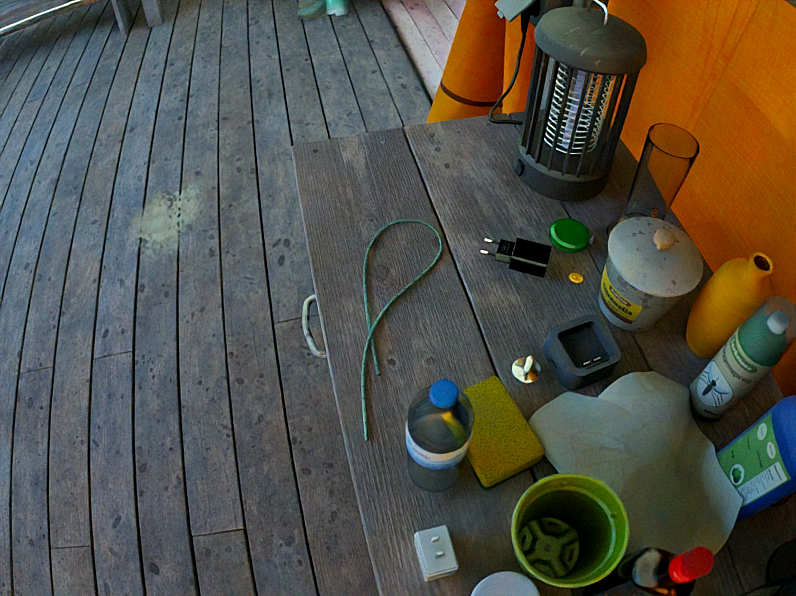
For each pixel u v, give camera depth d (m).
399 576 0.450
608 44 0.534
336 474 1.380
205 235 1.858
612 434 0.485
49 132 2.292
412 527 0.476
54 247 1.844
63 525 1.254
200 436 1.433
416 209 0.703
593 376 0.542
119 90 2.456
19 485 1.309
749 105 0.621
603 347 0.562
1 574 1.141
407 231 0.681
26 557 1.183
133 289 1.725
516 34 1.156
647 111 0.860
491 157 0.761
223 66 2.521
